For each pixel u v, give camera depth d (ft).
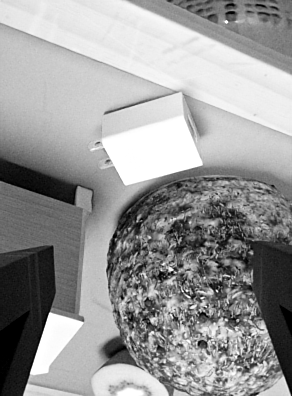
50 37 0.925
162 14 0.912
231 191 1.067
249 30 2.730
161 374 1.058
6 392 0.329
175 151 0.988
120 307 1.078
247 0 2.629
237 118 1.035
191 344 0.996
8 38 0.924
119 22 0.909
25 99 1.002
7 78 0.973
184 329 0.992
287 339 0.356
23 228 1.017
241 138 1.065
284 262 0.357
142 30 0.918
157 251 1.034
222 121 1.039
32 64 0.956
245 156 1.093
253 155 1.092
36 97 0.999
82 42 0.932
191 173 1.121
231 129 1.051
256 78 0.980
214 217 1.029
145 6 0.904
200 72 0.971
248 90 0.996
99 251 1.273
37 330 0.386
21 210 1.039
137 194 1.158
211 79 0.980
